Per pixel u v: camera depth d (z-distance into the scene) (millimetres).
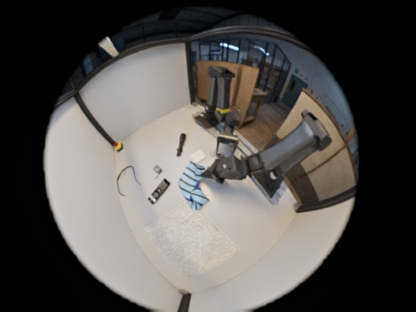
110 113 404
